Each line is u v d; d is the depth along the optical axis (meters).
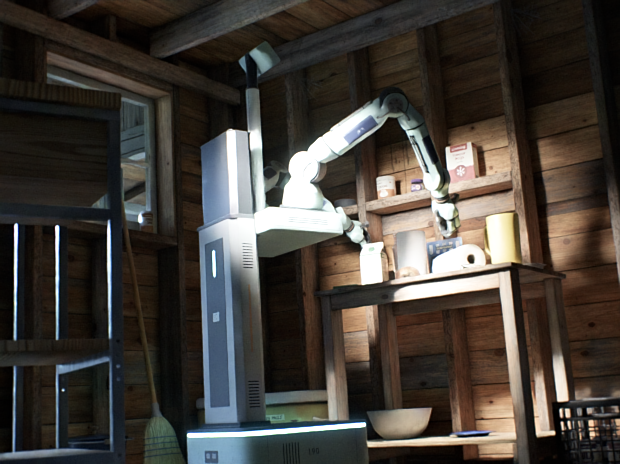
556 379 3.469
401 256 3.647
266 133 4.886
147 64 4.272
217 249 3.168
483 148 4.069
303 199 3.176
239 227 3.110
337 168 4.558
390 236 4.308
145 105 4.455
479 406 3.910
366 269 3.884
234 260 3.086
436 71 4.213
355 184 4.477
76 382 3.837
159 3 4.106
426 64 4.140
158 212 4.378
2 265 3.635
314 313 4.442
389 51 4.462
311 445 2.979
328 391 3.577
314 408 3.638
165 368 4.232
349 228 3.985
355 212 4.272
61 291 2.095
